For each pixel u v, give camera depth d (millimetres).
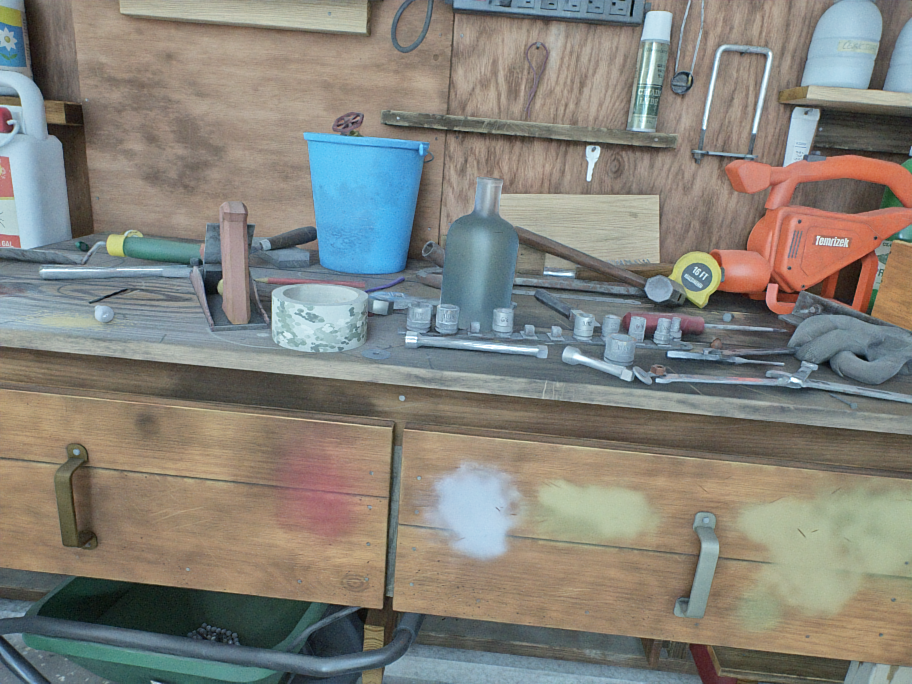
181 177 1148
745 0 1010
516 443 632
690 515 645
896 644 678
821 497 630
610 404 614
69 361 656
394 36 1022
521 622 698
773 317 948
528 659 1437
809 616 673
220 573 702
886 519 633
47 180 1035
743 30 1023
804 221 925
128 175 1153
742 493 634
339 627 1290
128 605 1067
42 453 669
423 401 646
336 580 696
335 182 949
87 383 662
